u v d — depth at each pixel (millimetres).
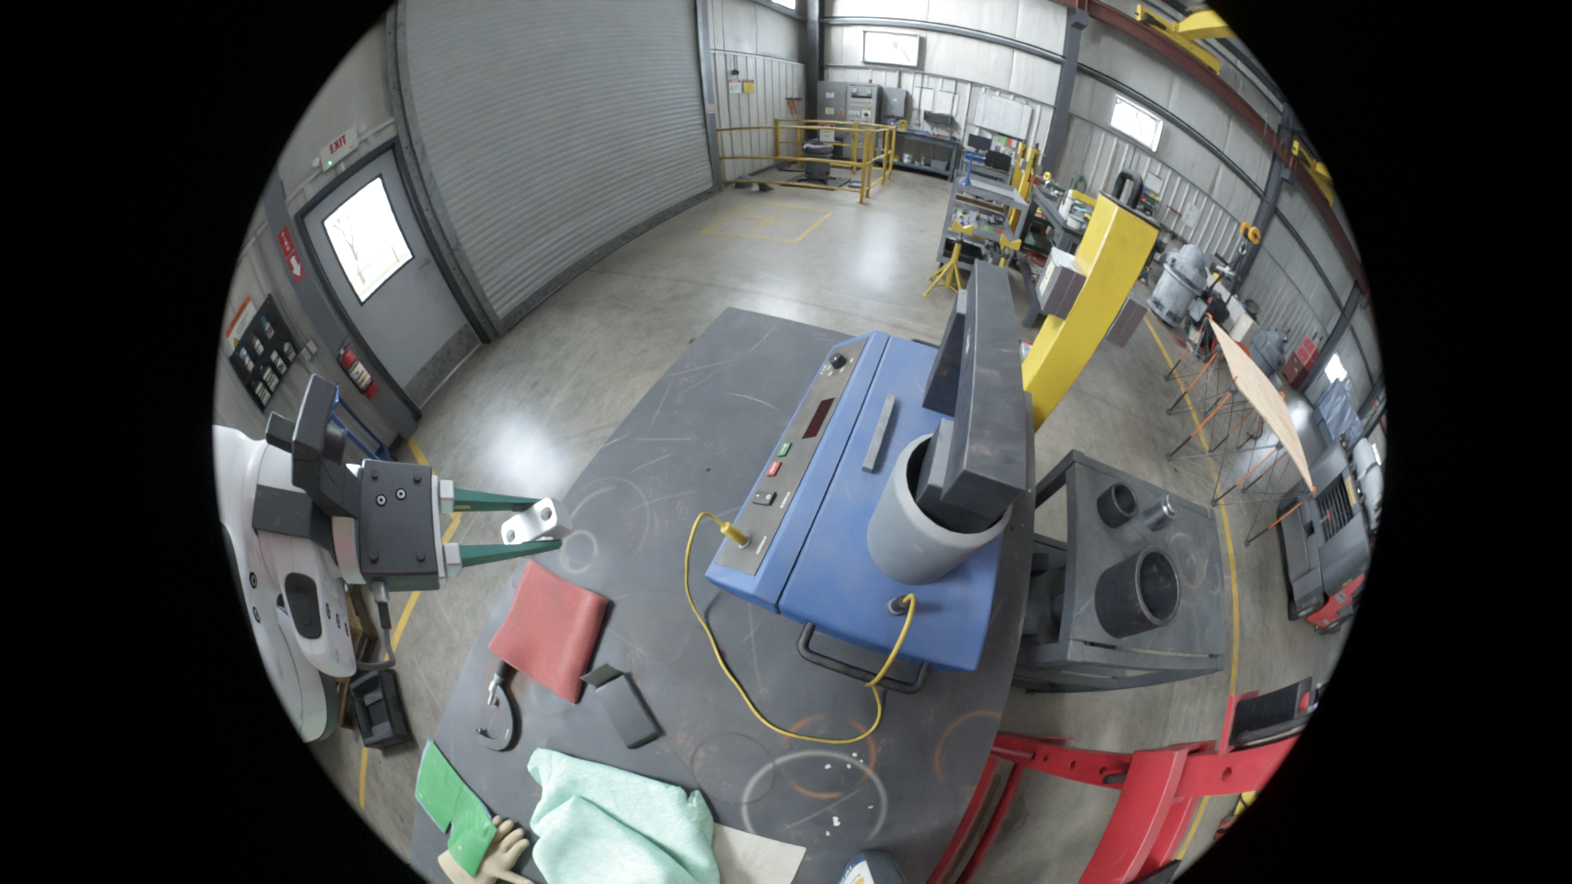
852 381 491
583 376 1947
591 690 315
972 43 3406
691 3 1959
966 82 4123
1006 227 2469
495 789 170
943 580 317
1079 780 328
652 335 2173
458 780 146
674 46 2302
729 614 395
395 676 620
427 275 1535
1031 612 684
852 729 304
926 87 4562
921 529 226
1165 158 2895
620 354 2063
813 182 4622
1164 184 3284
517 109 1409
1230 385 936
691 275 2691
